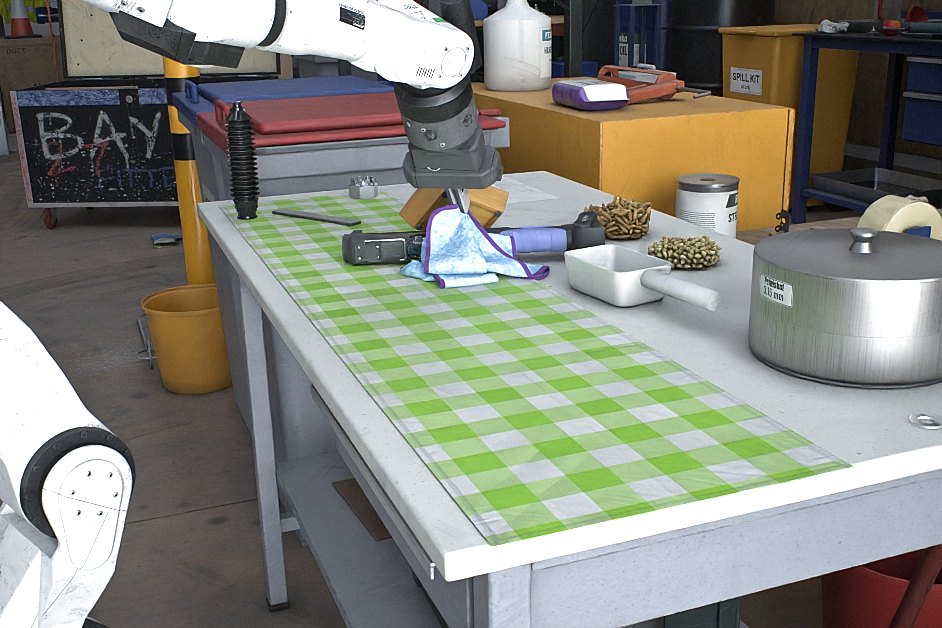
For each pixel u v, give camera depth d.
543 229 1.389
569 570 0.838
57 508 1.239
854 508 0.934
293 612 2.025
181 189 3.504
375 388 0.965
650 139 2.030
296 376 2.103
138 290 4.243
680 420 0.877
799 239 1.045
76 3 5.669
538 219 1.641
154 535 2.326
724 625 1.242
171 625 1.994
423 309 1.196
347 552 1.655
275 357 2.100
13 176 7.003
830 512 0.924
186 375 3.106
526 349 1.057
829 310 0.926
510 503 0.745
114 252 4.876
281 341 2.074
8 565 1.302
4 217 5.713
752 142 2.116
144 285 4.313
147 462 2.688
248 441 2.797
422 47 1.070
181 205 3.527
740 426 0.862
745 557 0.903
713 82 5.611
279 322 1.178
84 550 1.265
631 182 2.042
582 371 0.993
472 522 0.724
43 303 4.099
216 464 2.666
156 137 5.162
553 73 6.282
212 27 0.954
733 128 2.091
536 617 0.839
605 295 1.197
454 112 1.172
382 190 1.899
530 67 2.557
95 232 5.295
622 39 6.250
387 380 0.984
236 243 1.538
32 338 1.199
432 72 1.098
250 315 1.847
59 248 4.981
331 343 1.090
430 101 1.156
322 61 4.921
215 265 2.853
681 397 0.925
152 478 2.599
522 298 1.228
